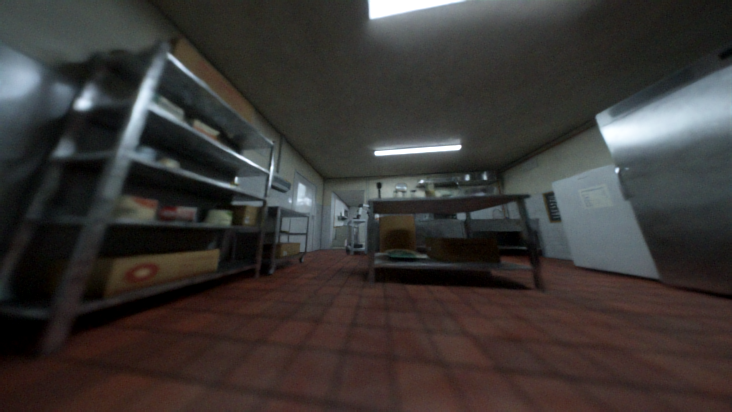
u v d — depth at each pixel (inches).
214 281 47.45
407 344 20.53
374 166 135.17
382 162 127.62
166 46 29.87
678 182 40.91
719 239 36.15
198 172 49.09
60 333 19.36
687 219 39.83
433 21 43.14
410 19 42.76
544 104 70.39
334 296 36.31
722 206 35.75
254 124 72.48
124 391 14.28
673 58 51.93
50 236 26.71
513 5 40.08
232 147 61.13
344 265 72.93
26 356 18.29
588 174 62.76
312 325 24.72
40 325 24.46
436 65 54.35
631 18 42.40
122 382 15.15
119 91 34.42
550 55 51.19
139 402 13.36
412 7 39.20
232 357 18.25
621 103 50.17
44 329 18.87
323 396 13.90
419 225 120.19
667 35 45.97
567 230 70.17
